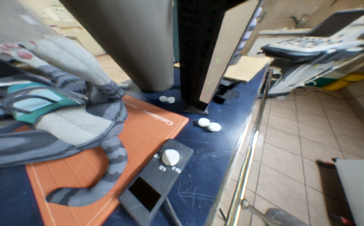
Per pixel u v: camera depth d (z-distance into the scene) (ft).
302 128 3.035
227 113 0.772
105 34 0.499
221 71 0.393
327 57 2.134
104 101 0.470
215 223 1.680
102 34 0.502
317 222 1.630
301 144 2.652
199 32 0.306
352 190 1.598
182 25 0.363
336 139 2.711
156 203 0.333
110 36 0.508
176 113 0.804
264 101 1.045
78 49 0.214
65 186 0.421
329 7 3.580
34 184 0.433
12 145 0.302
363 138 2.687
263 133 2.974
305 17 3.604
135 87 1.207
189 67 0.471
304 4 3.784
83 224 0.335
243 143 2.762
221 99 0.847
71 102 0.461
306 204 1.794
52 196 0.347
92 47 13.071
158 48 0.654
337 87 4.311
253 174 2.189
